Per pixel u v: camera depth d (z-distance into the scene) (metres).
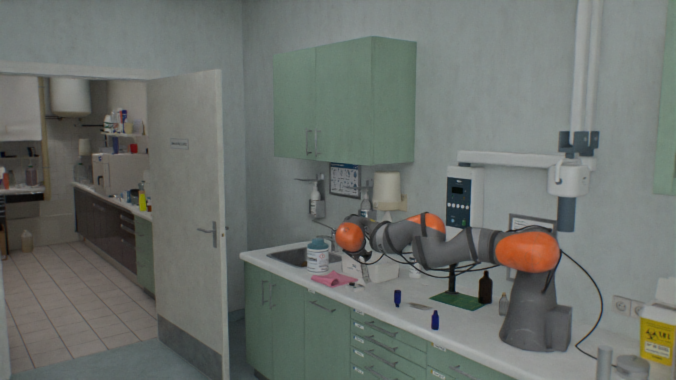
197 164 3.338
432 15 2.700
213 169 3.187
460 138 2.620
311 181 3.684
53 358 3.795
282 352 3.089
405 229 2.178
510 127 2.390
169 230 3.746
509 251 1.916
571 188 1.926
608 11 2.011
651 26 1.897
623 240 2.035
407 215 2.959
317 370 2.808
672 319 1.768
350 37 3.227
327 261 2.906
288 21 3.752
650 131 1.928
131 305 4.899
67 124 7.416
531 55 2.280
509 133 2.397
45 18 3.414
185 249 3.577
